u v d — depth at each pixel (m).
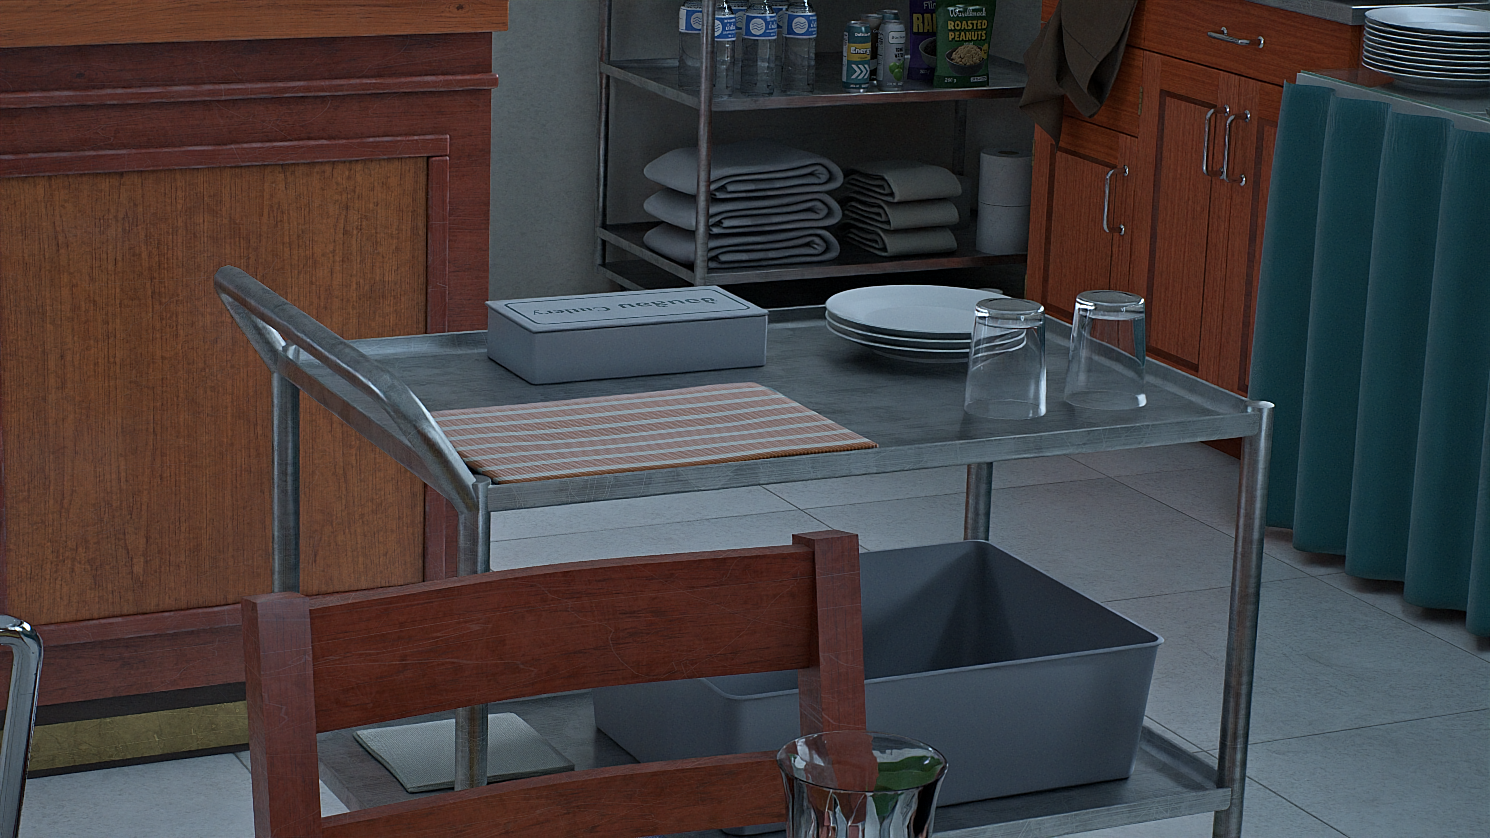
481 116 4.122
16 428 3.953
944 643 3.114
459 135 4.115
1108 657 2.814
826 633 2.104
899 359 2.936
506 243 6.482
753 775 2.100
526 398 2.757
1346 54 5.278
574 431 2.636
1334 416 5.085
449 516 4.240
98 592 4.051
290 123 4.014
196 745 4.174
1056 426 2.726
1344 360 5.062
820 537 2.102
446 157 4.104
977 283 6.453
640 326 2.831
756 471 2.525
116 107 3.913
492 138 6.413
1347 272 5.028
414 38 4.057
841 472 2.559
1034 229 6.213
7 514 3.975
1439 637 4.834
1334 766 4.291
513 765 2.836
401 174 4.091
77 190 3.914
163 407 4.029
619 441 2.611
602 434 2.632
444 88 4.077
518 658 2.036
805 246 6.322
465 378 2.816
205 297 4.018
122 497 4.034
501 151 6.429
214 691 4.168
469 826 2.023
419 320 4.150
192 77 3.945
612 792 2.068
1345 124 4.973
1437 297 4.780
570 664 2.055
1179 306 5.795
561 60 6.437
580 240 6.551
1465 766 4.308
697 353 2.861
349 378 2.452
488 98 4.120
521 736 2.908
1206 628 4.836
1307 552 5.232
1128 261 5.921
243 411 4.076
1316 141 5.101
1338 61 5.299
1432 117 4.823
